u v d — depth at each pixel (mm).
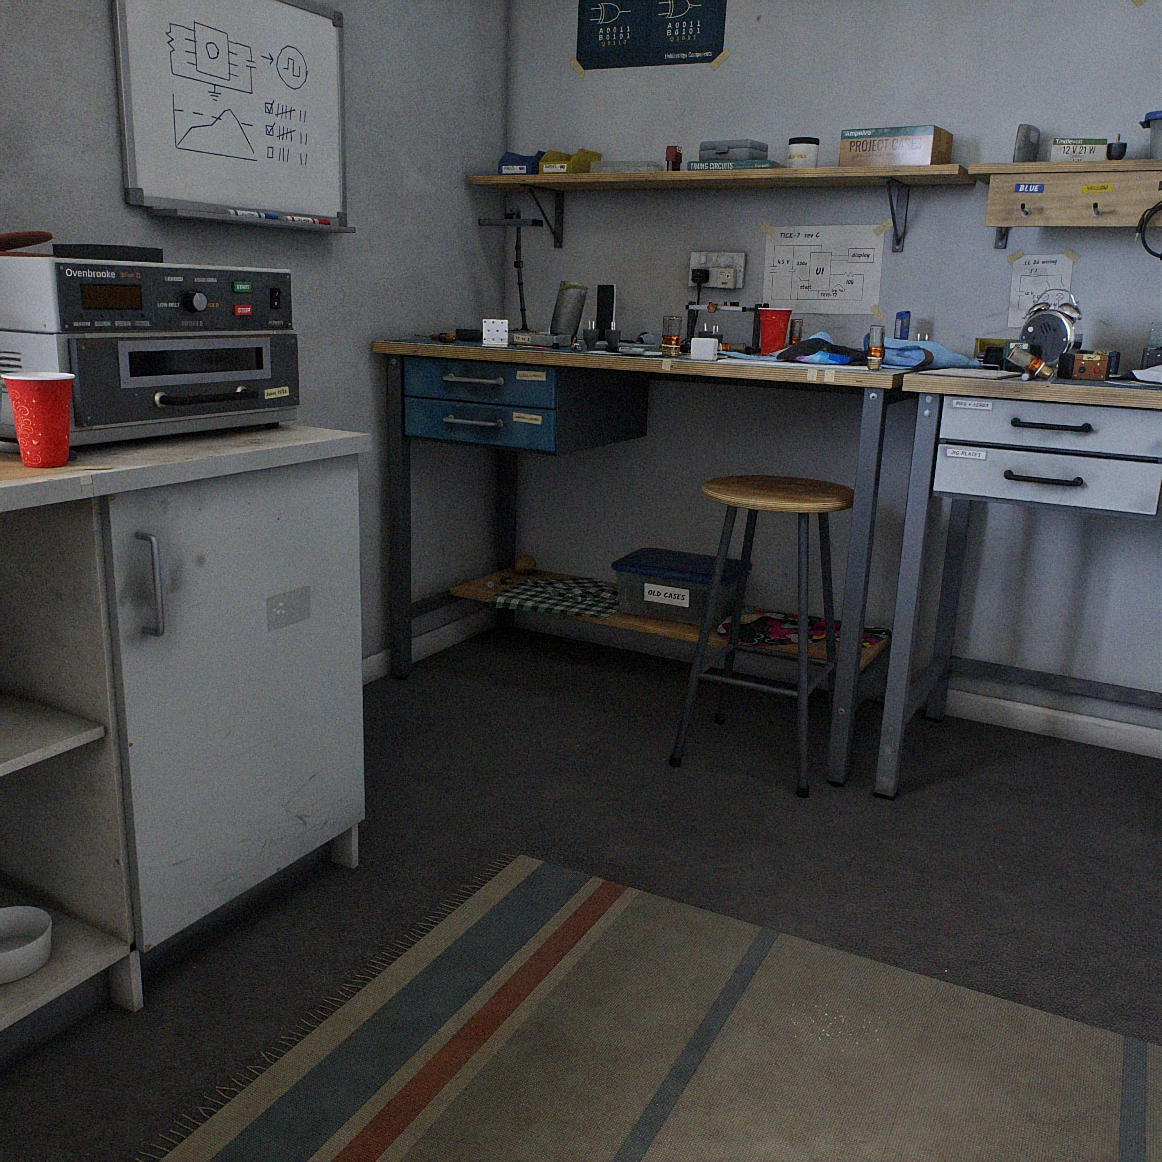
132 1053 1453
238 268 1616
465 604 3211
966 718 2733
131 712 1426
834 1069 1463
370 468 2734
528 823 2119
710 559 2834
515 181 2805
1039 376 2005
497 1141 1319
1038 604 2603
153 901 1509
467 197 2917
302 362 2467
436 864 1956
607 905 1837
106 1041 1474
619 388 2734
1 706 1477
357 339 2618
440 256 2853
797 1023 1553
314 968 1647
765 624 2749
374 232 2613
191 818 1548
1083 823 2197
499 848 2020
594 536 3165
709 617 2325
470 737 2517
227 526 1524
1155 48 2261
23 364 1415
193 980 1609
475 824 2108
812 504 2158
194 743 1531
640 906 1837
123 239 2012
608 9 2815
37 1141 1300
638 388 2830
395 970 1642
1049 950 1758
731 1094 1410
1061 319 2193
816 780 2353
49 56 1833
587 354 2363
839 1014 1576
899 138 2370
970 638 2698
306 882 1883
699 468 2959
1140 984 1677
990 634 2673
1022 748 2562
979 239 2500
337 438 1665
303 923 1762
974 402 2025
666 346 2351
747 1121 1365
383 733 2522
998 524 2610
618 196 2909
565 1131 1338
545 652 3129
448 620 3146
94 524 1354
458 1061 1453
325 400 2553
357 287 2590
